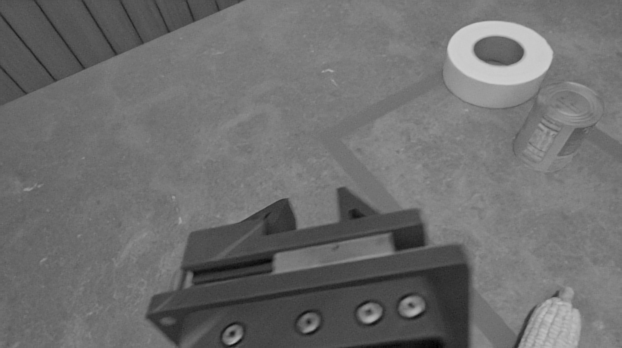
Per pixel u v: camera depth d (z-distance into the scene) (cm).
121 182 64.4
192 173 63.8
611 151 57.2
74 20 124.8
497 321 46.1
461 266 11.6
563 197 54.0
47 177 66.9
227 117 70.0
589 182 54.8
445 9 80.4
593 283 47.2
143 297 52.7
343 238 13.3
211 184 62.1
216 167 63.9
